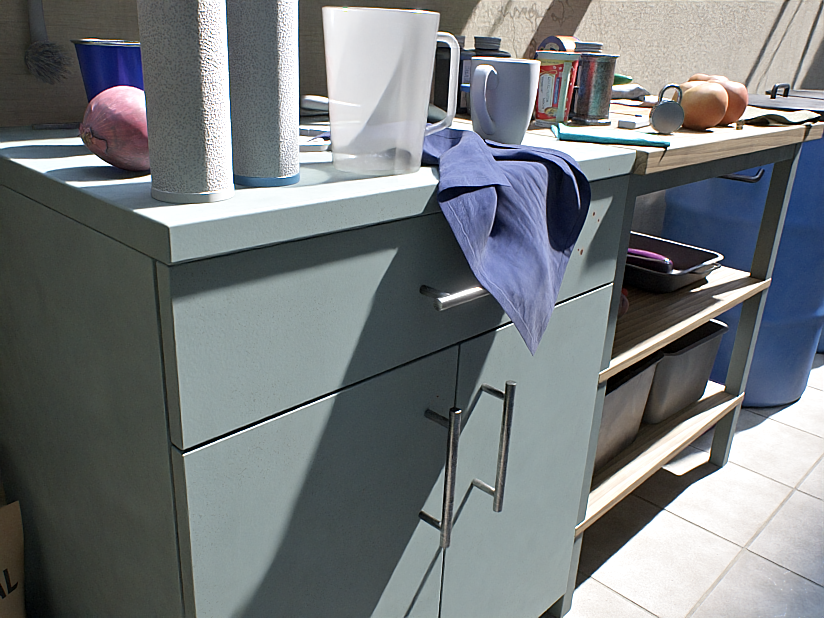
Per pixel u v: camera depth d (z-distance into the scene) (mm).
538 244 763
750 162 1287
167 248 488
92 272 587
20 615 868
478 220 689
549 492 1032
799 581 1356
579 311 945
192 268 510
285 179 612
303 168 693
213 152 534
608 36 1747
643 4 1822
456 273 732
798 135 1337
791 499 1603
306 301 596
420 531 817
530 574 1063
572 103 1254
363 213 609
